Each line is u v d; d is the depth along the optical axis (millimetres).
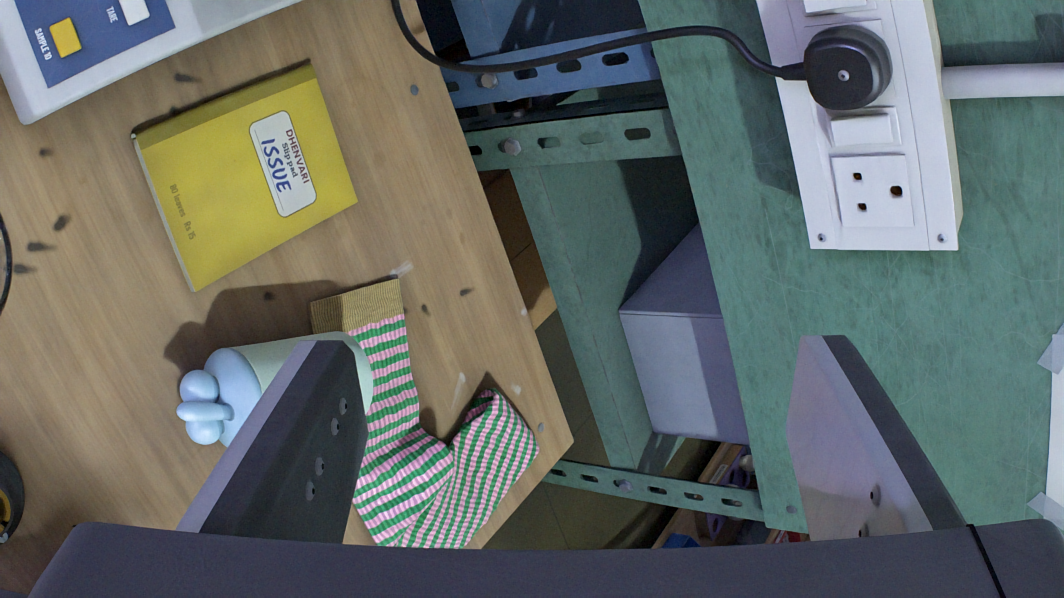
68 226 407
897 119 410
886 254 504
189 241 462
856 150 435
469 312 664
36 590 62
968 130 428
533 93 620
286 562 65
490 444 666
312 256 542
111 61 363
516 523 1991
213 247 475
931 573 59
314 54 534
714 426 765
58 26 342
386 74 585
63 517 404
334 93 550
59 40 344
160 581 62
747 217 553
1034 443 501
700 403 760
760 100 500
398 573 64
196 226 465
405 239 608
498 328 691
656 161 805
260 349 465
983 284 471
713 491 743
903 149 418
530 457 702
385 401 589
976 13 389
